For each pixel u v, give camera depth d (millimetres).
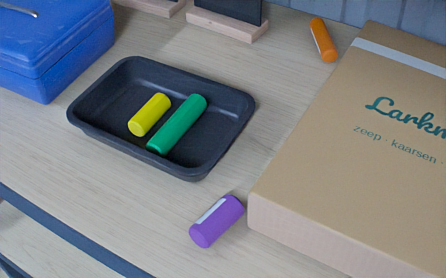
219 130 549
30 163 526
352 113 480
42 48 551
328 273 418
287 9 737
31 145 547
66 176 511
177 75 578
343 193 409
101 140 532
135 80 614
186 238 452
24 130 565
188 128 539
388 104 488
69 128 565
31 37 567
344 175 423
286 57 647
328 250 403
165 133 514
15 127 570
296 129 467
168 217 470
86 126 516
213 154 481
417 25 700
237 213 447
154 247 446
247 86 606
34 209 489
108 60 658
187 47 672
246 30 666
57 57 571
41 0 635
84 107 556
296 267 424
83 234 458
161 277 422
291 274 419
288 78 615
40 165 524
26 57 540
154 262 434
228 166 514
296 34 686
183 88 584
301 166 433
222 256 436
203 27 706
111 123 564
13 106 599
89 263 891
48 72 565
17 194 495
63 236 495
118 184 501
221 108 568
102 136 504
